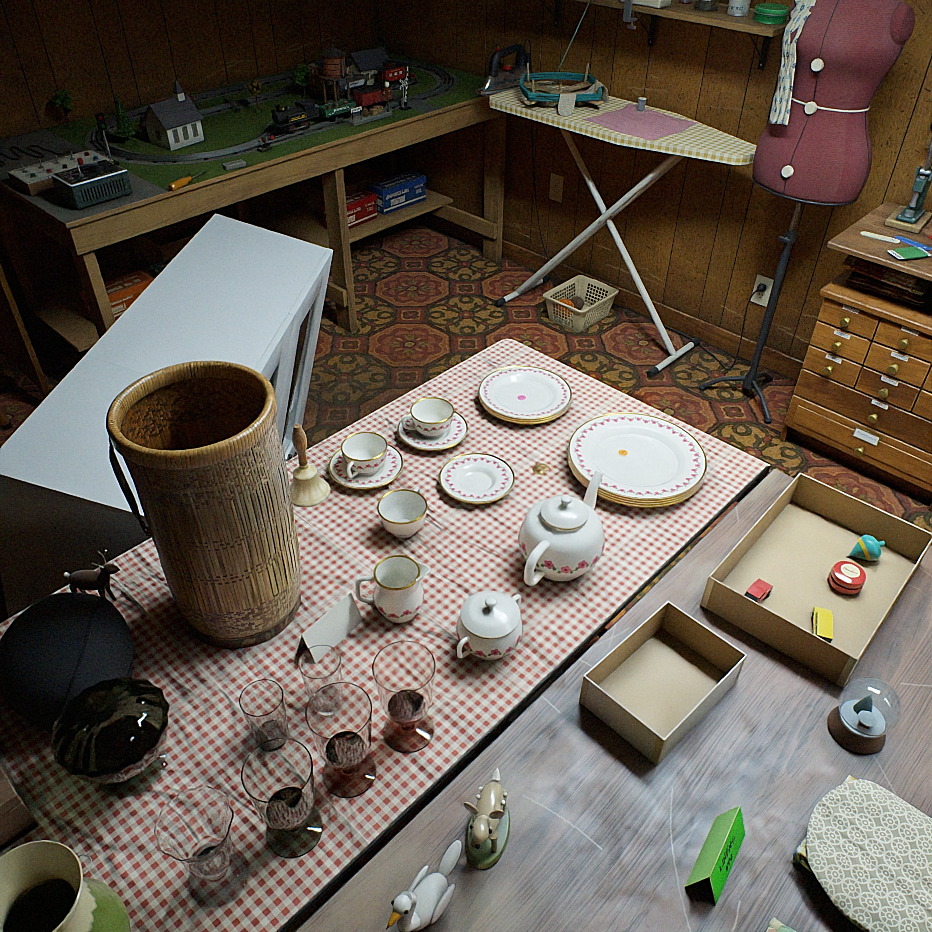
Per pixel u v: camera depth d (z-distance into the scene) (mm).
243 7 3293
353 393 3049
